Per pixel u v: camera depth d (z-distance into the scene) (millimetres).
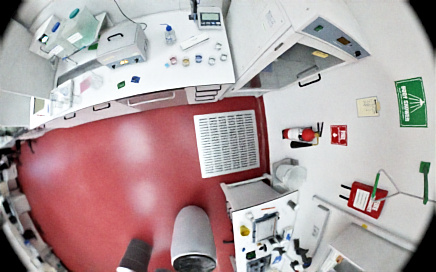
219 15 812
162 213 1714
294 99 1191
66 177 1386
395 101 242
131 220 1627
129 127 1627
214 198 1834
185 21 847
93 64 788
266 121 1823
